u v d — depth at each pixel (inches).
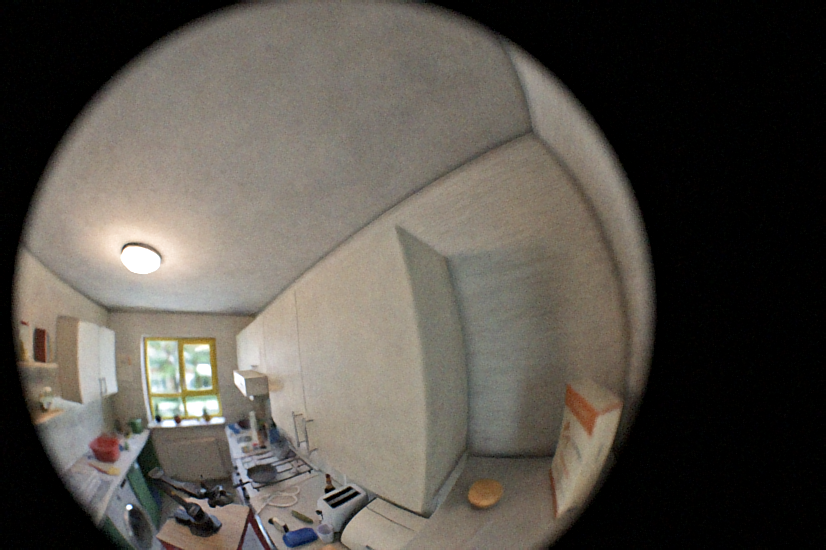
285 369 32.15
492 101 6.37
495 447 13.45
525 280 13.51
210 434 70.70
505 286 15.61
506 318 15.48
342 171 20.86
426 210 23.90
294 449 56.02
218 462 64.63
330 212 29.49
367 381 16.40
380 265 15.75
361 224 33.73
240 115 10.44
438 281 17.73
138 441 36.05
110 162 6.17
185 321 78.44
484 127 10.49
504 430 13.25
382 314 15.45
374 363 15.88
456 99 8.26
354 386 17.75
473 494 7.85
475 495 7.61
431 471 10.69
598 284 5.37
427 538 5.89
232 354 90.81
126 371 51.10
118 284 33.62
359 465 16.11
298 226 32.33
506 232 14.89
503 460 11.27
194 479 54.15
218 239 31.09
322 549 14.07
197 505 17.33
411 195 25.70
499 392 15.07
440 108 10.12
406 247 14.54
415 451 11.42
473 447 15.89
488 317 17.34
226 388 83.73
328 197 25.80
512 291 14.90
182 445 56.78
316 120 13.01
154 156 10.12
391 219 29.43
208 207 22.34
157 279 39.42
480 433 15.73
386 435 13.97
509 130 9.04
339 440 19.13
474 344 18.59
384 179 22.49
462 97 7.71
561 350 9.44
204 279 47.17
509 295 15.22
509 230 14.53
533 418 10.62
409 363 13.06
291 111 11.48
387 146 16.74
